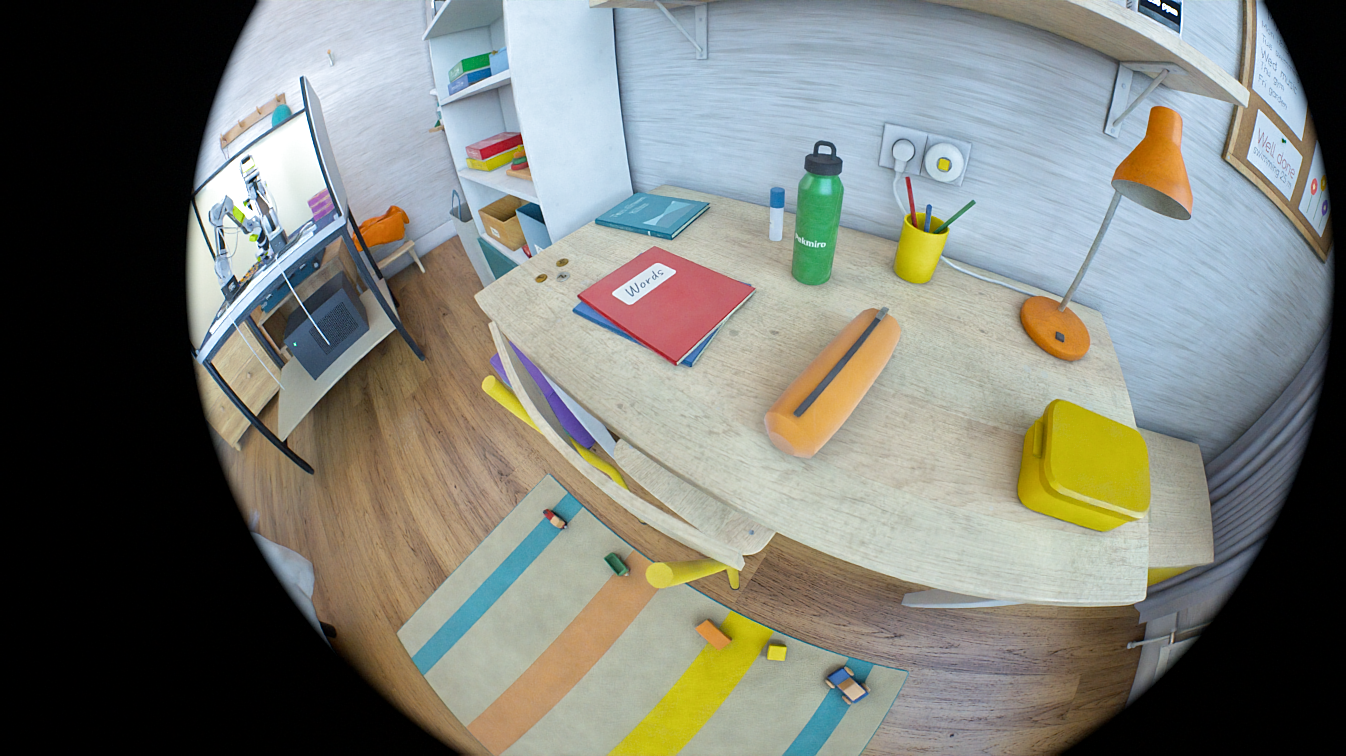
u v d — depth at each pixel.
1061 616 0.336
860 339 0.333
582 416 0.688
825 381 0.291
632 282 0.482
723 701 0.323
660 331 0.404
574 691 0.271
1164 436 0.385
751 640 0.471
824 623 0.507
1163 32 0.104
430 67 1.348
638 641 0.439
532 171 0.600
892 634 0.457
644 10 0.580
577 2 0.503
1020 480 0.232
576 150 0.679
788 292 0.488
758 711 0.301
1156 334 0.371
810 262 0.475
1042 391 0.324
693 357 0.380
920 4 0.369
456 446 0.784
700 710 0.295
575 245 0.590
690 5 0.535
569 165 0.677
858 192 0.607
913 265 0.488
